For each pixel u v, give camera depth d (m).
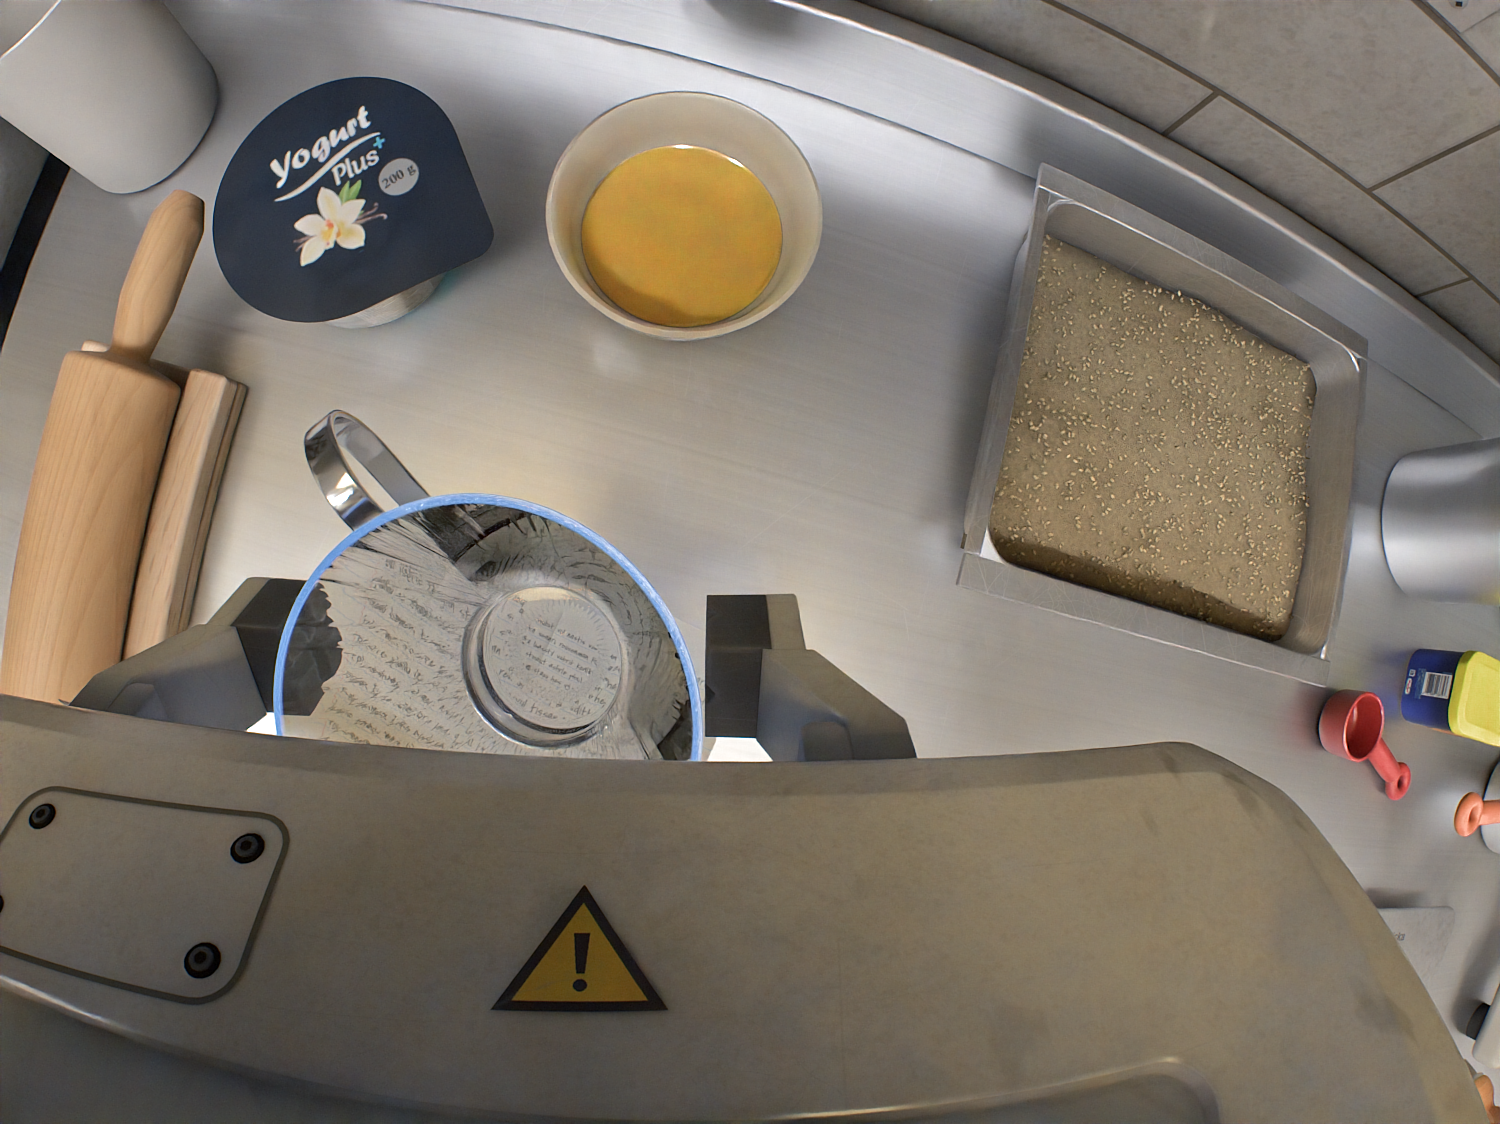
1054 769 0.076
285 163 0.239
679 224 0.305
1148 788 0.073
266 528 0.290
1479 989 0.419
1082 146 0.314
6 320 0.297
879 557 0.334
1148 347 0.348
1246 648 0.322
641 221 0.302
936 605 0.338
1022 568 0.336
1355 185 0.278
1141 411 0.346
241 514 0.288
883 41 0.284
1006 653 0.343
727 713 0.113
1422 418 0.403
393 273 0.246
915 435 0.339
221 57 0.287
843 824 0.068
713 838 0.066
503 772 0.071
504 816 0.066
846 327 0.335
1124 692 0.353
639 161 0.303
